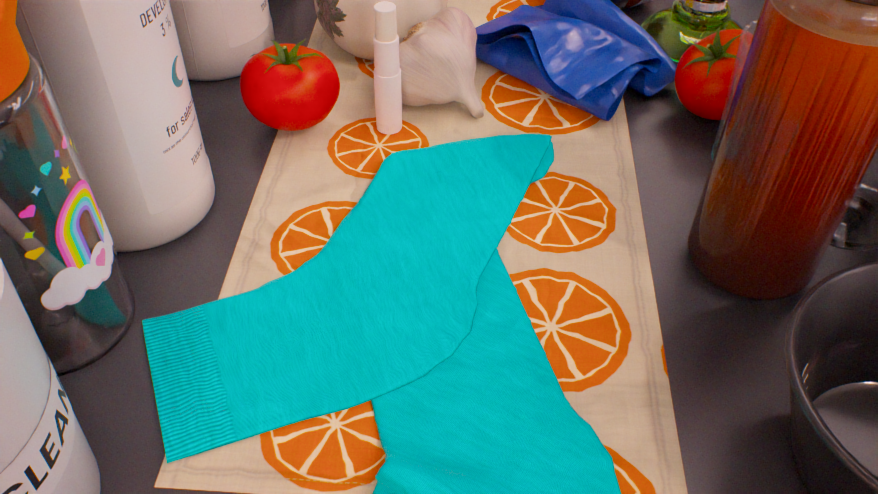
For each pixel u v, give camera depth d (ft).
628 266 1.377
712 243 1.289
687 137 1.644
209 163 1.452
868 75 1.001
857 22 0.961
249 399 1.163
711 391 1.201
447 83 1.596
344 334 1.247
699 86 1.598
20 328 0.829
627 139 1.631
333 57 1.826
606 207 1.482
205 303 1.297
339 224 1.422
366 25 1.683
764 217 1.189
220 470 1.091
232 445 1.118
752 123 1.127
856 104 1.031
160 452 1.111
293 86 1.502
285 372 1.198
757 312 1.313
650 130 1.658
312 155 1.575
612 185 1.528
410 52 1.558
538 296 1.322
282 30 1.911
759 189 1.167
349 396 1.170
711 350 1.256
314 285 1.322
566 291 1.333
